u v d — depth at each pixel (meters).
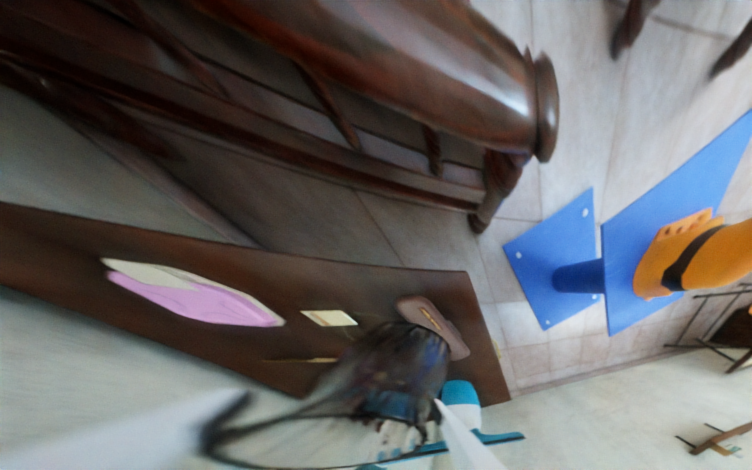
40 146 0.421
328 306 0.329
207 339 0.323
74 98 0.435
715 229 0.410
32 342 0.288
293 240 0.619
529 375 1.326
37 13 0.313
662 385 1.361
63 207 0.383
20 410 0.263
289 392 0.395
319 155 0.401
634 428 0.978
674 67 0.746
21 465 0.054
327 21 0.229
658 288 0.513
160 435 0.064
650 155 0.824
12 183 0.367
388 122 0.375
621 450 0.855
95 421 0.281
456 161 0.411
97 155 0.472
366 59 0.240
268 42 0.234
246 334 0.328
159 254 0.276
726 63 0.767
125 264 0.261
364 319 0.352
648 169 0.844
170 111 0.407
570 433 0.965
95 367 0.300
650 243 0.489
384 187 0.477
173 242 0.273
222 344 0.330
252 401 0.090
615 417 1.064
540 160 0.324
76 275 0.278
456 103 0.265
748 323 1.812
